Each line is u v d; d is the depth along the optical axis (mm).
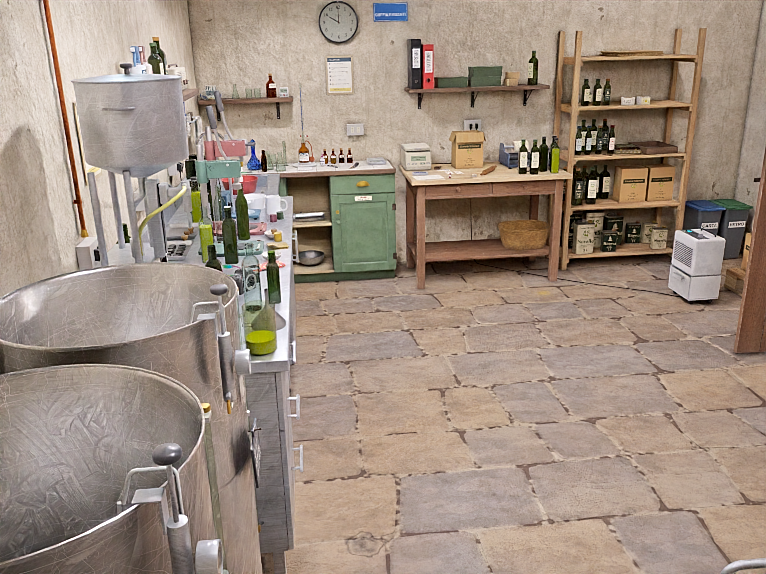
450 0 5437
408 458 3298
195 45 5342
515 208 6040
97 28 2836
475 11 5483
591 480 3107
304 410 3745
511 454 3312
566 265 5828
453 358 4308
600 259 6114
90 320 1913
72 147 2368
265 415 2284
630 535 2764
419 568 2617
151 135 2025
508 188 5303
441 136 5770
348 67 5505
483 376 4072
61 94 2304
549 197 6031
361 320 4916
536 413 3664
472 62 5606
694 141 6019
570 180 5593
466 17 5490
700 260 4926
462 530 2817
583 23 5602
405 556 2679
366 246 5576
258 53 5409
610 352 4344
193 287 1912
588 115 5847
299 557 2687
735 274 5241
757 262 4070
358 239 5550
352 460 3293
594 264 5985
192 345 1517
